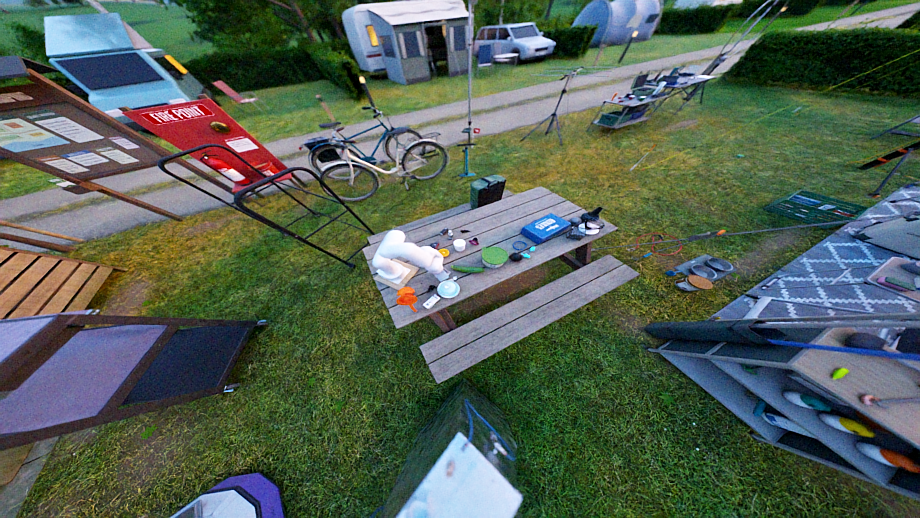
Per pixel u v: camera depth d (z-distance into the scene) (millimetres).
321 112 6179
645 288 1641
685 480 978
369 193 2772
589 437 1100
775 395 891
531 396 1237
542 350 1399
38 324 792
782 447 952
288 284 1923
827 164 2545
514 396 1225
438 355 1086
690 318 1464
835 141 2866
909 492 680
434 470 582
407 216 2497
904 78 3477
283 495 1045
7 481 1148
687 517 898
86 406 879
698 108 4088
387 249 738
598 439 1088
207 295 1930
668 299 1566
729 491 947
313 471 1095
